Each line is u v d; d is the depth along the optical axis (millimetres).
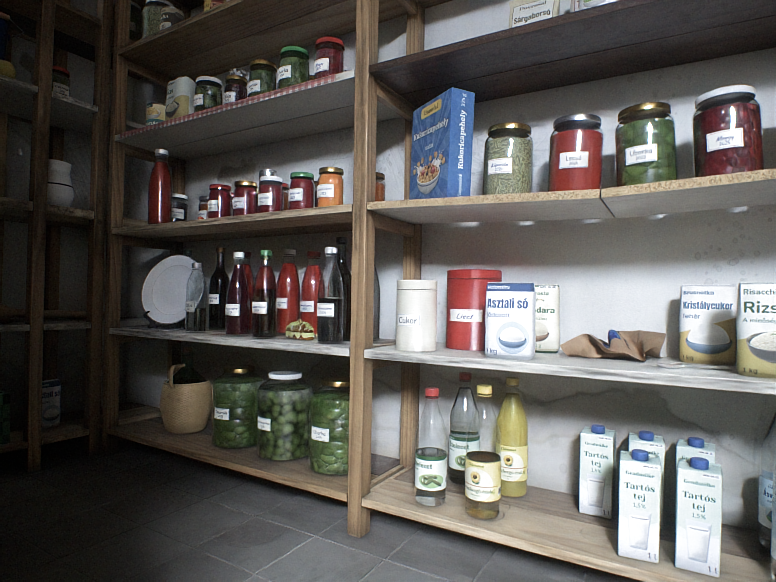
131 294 2217
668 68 1147
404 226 1382
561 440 1253
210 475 1590
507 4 1351
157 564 1055
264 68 1515
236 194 1499
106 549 1110
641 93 1175
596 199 944
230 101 1524
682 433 1117
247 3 1459
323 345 1284
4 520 1233
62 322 1717
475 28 1397
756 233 1054
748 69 1066
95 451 1755
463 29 1416
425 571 1051
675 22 956
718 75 1095
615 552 943
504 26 1354
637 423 1165
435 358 1101
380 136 1553
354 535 1200
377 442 1534
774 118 1041
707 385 837
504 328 1062
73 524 1225
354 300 1215
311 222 1421
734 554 934
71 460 1695
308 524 1262
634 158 994
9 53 1783
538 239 1295
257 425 1591
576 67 1158
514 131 1196
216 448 1554
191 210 2015
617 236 1197
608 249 1207
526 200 1003
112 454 1776
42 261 1604
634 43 1041
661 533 1022
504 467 1208
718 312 997
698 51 1065
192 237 1843
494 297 1075
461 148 1163
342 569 1054
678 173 1133
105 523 1237
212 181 1953
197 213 1995
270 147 1796
